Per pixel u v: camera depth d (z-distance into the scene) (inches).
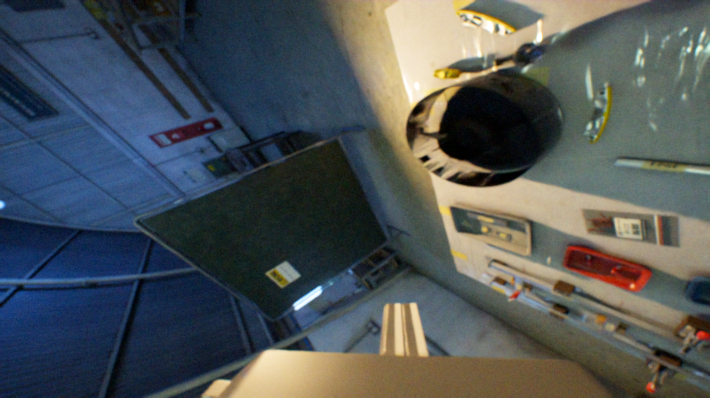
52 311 114.73
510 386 2.26
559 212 21.04
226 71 148.22
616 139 14.92
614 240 19.25
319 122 104.54
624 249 19.16
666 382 62.70
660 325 21.43
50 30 159.36
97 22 169.37
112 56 178.12
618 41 12.25
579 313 27.87
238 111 194.99
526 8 13.85
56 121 175.04
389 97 64.74
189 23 137.58
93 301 126.25
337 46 65.78
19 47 153.75
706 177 13.27
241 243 75.72
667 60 11.57
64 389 83.60
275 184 76.07
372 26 53.80
